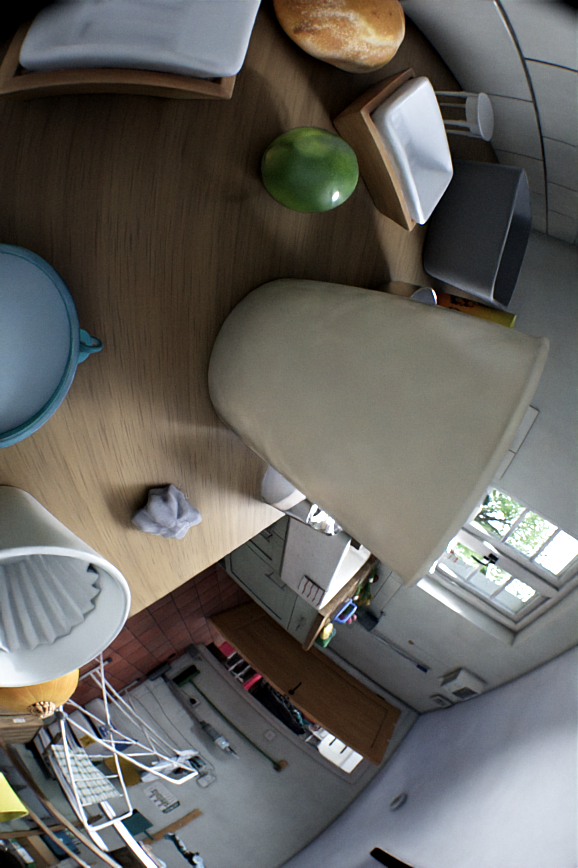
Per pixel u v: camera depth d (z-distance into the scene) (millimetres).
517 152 282
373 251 253
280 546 1351
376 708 2212
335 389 129
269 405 154
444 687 1682
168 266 133
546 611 1224
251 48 66
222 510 283
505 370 98
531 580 1251
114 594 124
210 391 196
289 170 112
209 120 92
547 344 102
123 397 153
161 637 2000
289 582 1387
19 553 69
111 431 157
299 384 140
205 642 2705
